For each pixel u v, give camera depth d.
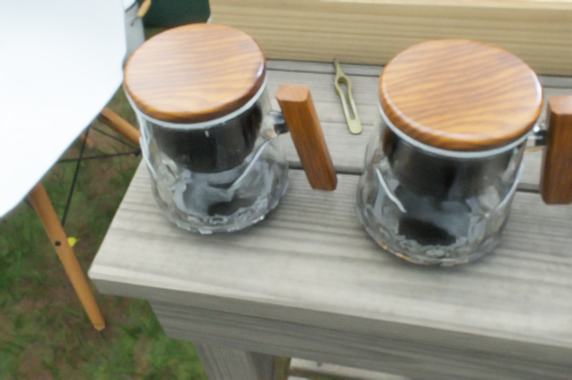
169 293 0.360
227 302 0.354
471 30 0.440
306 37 0.476
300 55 0.493
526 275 0.339
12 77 1.096
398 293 0.337
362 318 0.334
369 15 0.447
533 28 0.429
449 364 0.374
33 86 1.075
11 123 0.986
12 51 1.133
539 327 0.317
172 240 0.376
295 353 0.414
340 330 0.366
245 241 0.371
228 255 0.365
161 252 0.370
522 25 0.428
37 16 1.121
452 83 0.282
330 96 0.464
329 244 0.365
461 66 0.291
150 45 0.324
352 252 0.359
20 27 1.133
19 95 1.052
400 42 0.461
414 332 0.335
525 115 0.263
